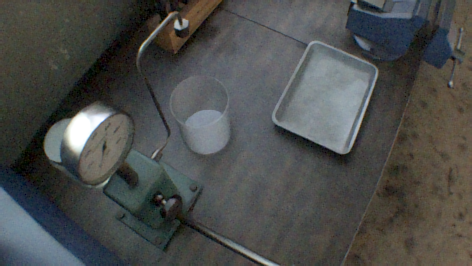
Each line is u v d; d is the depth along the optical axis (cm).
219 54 82.7
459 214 149.1
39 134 76.9
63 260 34.4
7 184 46.1
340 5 90.1
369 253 143.5
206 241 63.4
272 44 83.8
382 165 69.5
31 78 67.3
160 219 61.3
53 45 69.0
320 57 81.7
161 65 81.6
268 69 80.5
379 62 81.3
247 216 65.5
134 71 81.0
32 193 57.4
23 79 65.2
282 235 63.7
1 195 37.6
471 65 189.5
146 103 76.9
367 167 69.4
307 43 83.9
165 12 74.7
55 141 43.0
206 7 85.4
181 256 62.1
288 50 82.9
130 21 90.1
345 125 73.5
